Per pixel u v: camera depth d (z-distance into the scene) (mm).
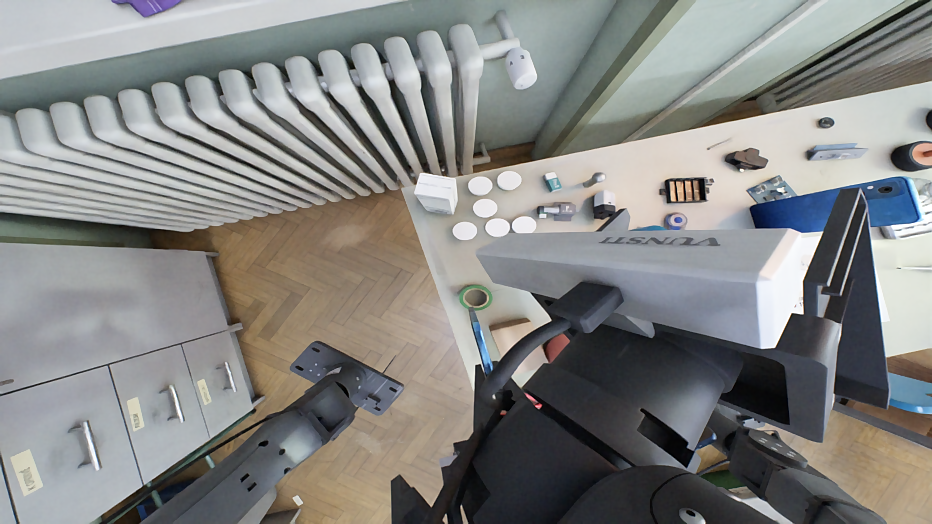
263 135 579
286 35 444
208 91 452
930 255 454
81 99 485
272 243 1175
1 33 263
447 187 339
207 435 869
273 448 251
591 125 802
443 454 1131
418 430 1136
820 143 463
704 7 432
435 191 339
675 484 59
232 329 1106
